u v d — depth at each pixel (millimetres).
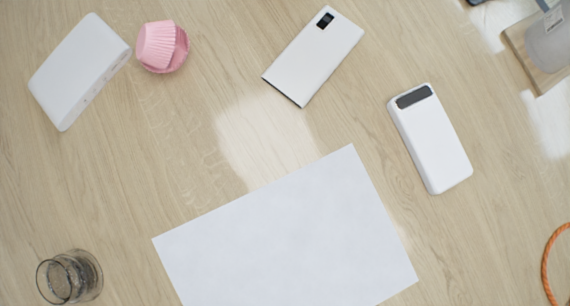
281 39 525
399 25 532
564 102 514
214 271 467
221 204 483
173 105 507
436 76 518
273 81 499
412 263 470
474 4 531
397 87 514
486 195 486
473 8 542
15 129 500
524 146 499
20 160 491
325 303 460
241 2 537
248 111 506
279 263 470
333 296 462
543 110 511
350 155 496
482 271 466
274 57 520
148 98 509
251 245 474
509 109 510
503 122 506
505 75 520
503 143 500
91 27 501
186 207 482
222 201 484
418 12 537
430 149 469
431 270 467
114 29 530
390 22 533
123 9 536
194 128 501
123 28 530
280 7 535
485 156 496
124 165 491
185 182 488
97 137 498
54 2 543
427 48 526
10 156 492
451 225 479
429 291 462
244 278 466
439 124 476
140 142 497
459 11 540
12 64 521
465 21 536
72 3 541
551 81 507
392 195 486
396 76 517
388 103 495
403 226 479
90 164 491
